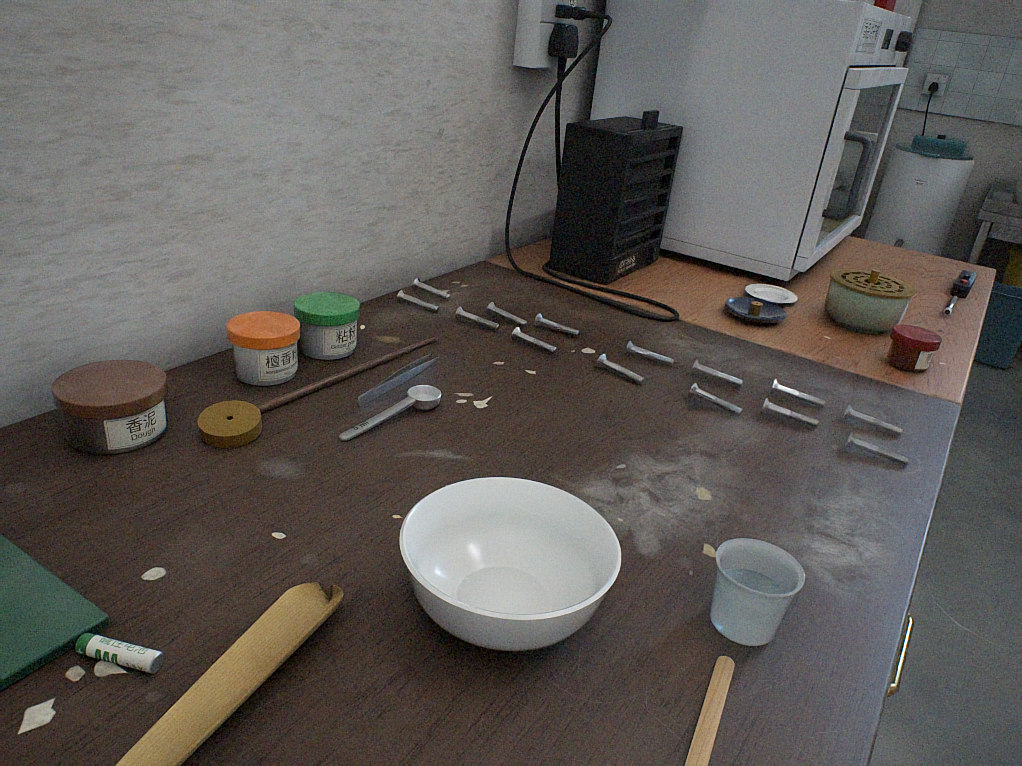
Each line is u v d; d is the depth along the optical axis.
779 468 0.627
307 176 0.741
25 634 0.387
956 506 2.118
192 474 0.536
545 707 0.389
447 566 0.458
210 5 0.600
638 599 0.468
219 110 0.637
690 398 0.726
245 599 0.435
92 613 0.403
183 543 0.471
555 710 0.388
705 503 0.570
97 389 0.542
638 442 0.641
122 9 0.546
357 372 0.698
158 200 0.617
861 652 0.447
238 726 0.361
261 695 0.378
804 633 0.457
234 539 0.479
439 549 0.461
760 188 1.037
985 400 2.791
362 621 0.429
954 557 1.903
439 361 0.742
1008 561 1.912
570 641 0.432
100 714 0.359
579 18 0.937
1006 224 3.062
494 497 0.481
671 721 0.389
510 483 0.480
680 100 1.056
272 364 0.653
